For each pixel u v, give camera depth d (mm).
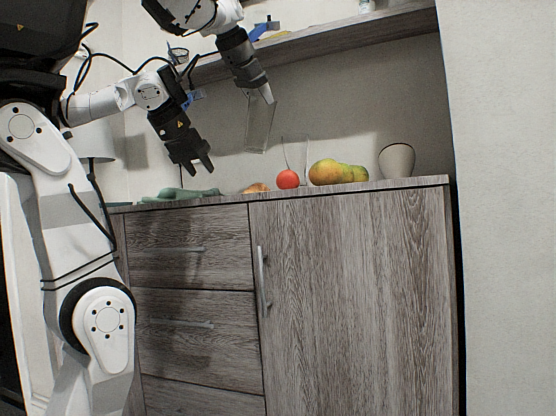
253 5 1382
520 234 661
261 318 899
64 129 1390
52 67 643
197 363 985
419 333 751
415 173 1167
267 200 956
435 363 738
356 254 801
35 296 1276
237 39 957
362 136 1232
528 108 648
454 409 742
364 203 791
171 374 1025
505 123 666
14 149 558
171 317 1015
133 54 1641
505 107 664
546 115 636
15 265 1327
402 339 765
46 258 632
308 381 854
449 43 700
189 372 998
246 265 912
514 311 667
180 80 886
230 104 1434
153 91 843
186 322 949
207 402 977
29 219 663
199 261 969
